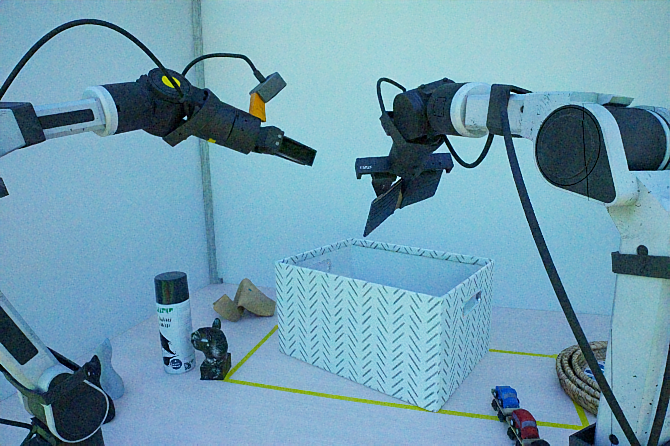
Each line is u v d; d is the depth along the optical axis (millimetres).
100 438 482
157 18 1097
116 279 1006
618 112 274
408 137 521
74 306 891
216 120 551
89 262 927
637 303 263
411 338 708
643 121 276
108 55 948
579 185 277
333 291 798
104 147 954
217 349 810
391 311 724
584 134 269
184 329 831
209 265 1387
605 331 990
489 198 1115
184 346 835
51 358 429
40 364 419
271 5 1183
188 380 817
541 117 324
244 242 1355
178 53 1189
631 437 251
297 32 1177
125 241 1030
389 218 1204
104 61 938
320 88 1189
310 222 1276
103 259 965
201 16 1251
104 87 462
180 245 1242
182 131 549
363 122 1173
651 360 257
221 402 745
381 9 1102
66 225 866
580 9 971
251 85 1247
